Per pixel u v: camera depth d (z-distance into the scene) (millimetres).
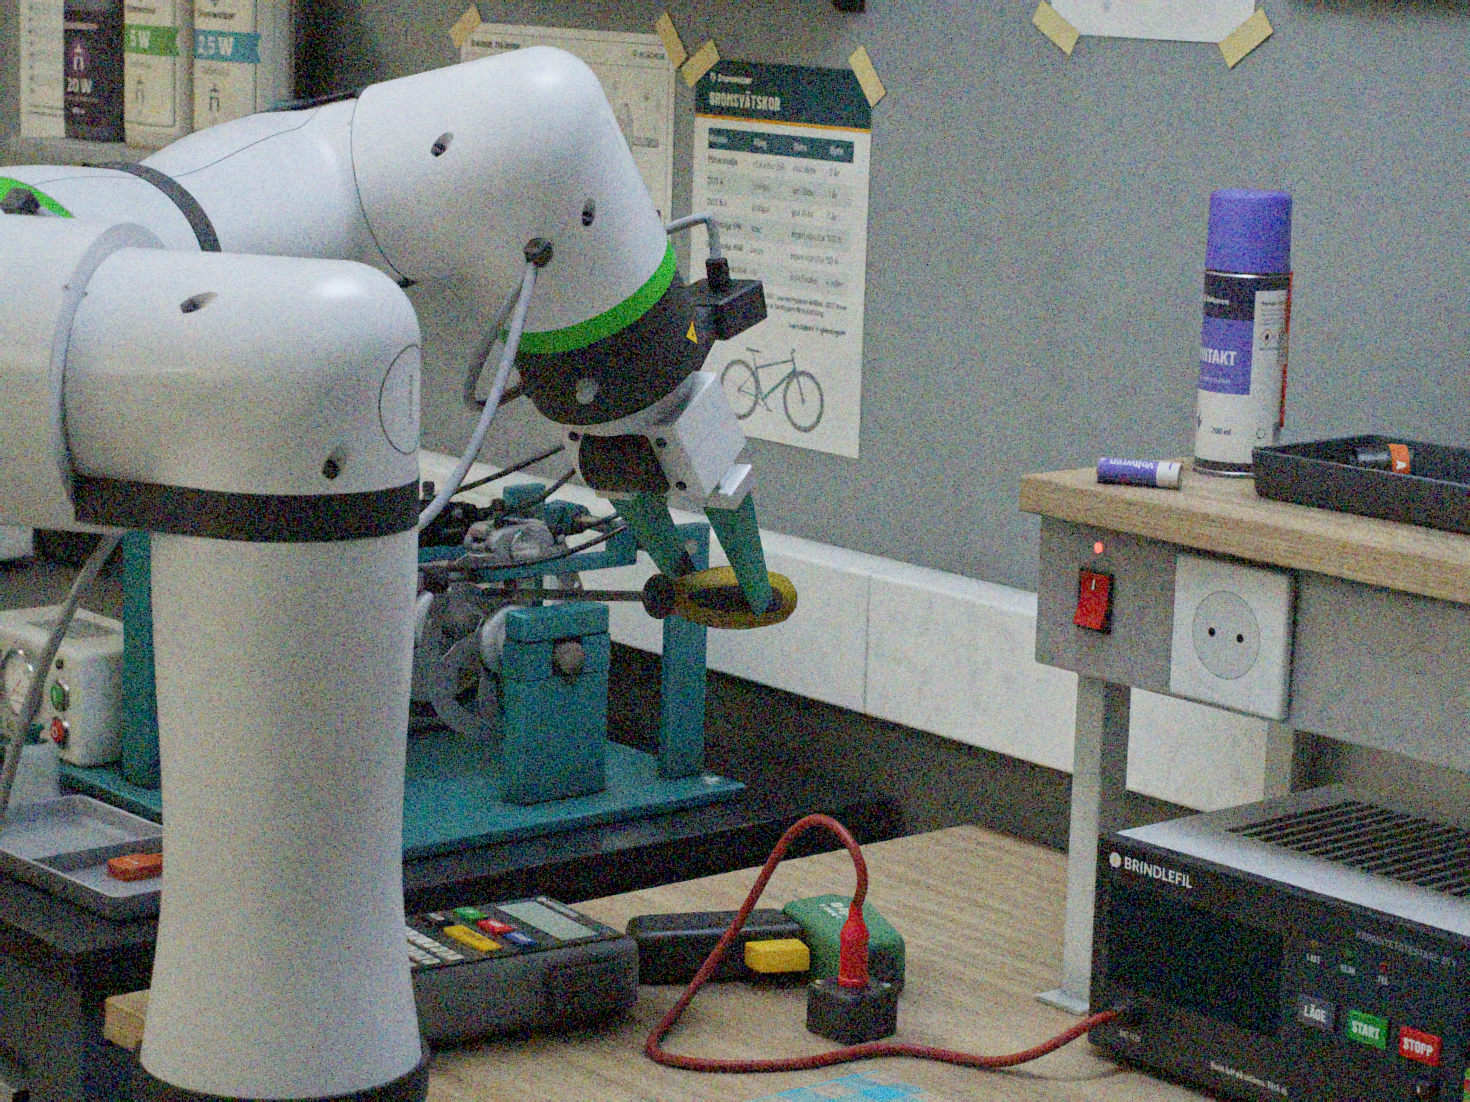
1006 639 2395
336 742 1287
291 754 1281
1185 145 2297
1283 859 1911
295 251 1638
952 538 2508
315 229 1655
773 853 2015
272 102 3030
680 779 2543
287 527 1261
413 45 2982
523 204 1670
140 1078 1324
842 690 2536
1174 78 2299
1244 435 1994
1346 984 1821
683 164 2710
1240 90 2255
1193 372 2310
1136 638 1953
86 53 3231
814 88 2579
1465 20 2109
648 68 2731
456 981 1934
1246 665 1877
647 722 2812
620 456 1787
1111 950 1951
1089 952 2056
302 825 1288
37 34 3494
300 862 1291
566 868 2361
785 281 2625
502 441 2933
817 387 2608
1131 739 2310
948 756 2533
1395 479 1855
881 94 2522
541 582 2695
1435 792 2112
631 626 2727
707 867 2472
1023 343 2433
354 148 1687
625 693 2831
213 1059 1300
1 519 1316
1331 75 2194
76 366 1271
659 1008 2036
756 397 2665
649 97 2733
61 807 2400
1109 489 1943
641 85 2740
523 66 1671
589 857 2373
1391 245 2169
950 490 2505
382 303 1274
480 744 2632
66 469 1282
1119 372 2363
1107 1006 1958
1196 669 1907
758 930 2086
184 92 3119
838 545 2607
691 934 2077
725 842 2456
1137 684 1955
